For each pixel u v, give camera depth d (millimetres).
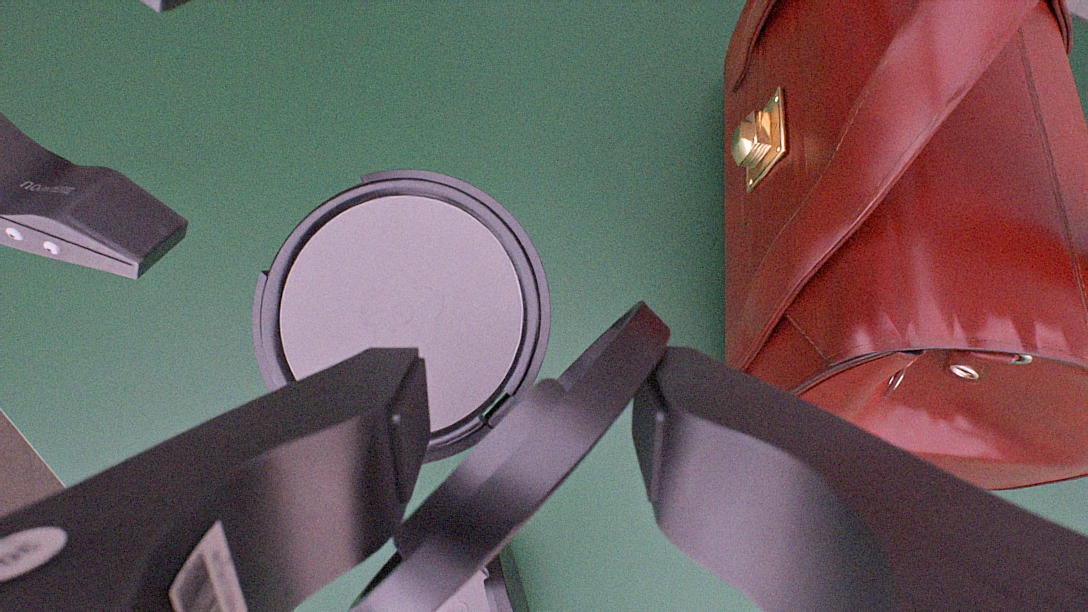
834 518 58
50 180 149
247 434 67
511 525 71
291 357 139
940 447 326
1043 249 215
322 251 142
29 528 51
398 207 144
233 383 422
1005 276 207
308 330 140
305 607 366
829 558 59
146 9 564
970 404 302
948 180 222
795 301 266
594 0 541
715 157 472
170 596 51
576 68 513
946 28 169
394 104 508
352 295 141
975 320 202
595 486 384
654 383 85
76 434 414
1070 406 256
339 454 71
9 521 52
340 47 535
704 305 427
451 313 141
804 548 63
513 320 141
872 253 224
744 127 314
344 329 140
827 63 270
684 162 472
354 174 483
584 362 136
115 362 432
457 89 510
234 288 450
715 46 514
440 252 142
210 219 474
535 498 71
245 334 435
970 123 231
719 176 466
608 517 377
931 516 53
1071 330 206
